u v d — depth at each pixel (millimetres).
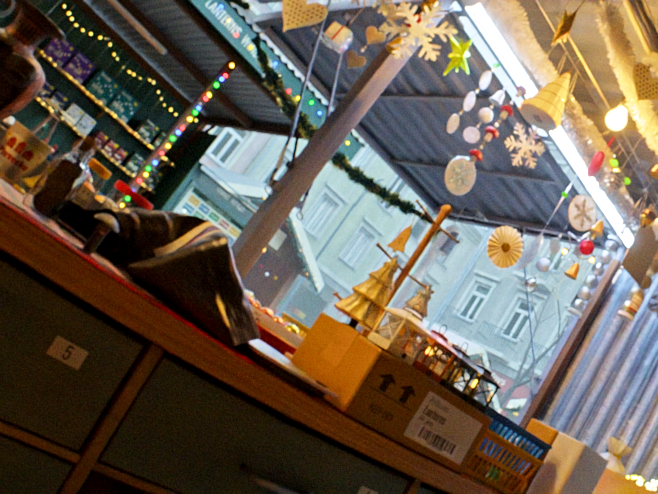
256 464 809
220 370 722
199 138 6150
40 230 534
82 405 612
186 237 808
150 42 4799
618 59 1761
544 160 2763
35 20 597
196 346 692
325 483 909
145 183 5764
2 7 4456
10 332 541
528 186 3148
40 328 566
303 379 837
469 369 1113
